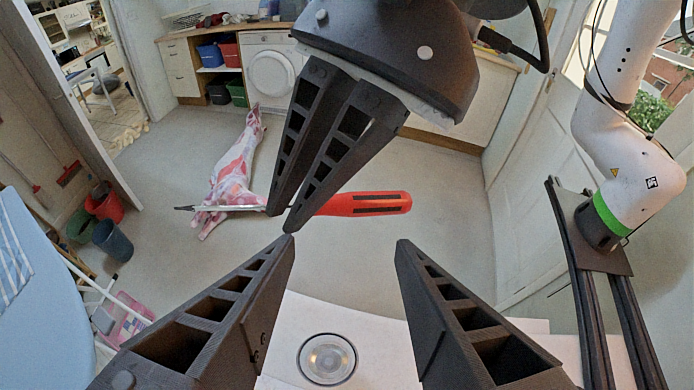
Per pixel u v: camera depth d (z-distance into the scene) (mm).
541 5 884
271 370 278
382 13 82
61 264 295
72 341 207
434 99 80
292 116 114
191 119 2252
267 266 68
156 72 2001
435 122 91
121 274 1096
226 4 1960
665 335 203
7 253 265
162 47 1867
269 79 1926
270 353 296
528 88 1157
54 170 1120
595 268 318
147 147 1947
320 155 108
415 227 1464
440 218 1512
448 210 1557
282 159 122
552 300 661
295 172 124
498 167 1510
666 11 121
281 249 82
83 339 216
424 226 1469
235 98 2294
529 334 299
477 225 1476
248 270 64
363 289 1199
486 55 1277
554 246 761
